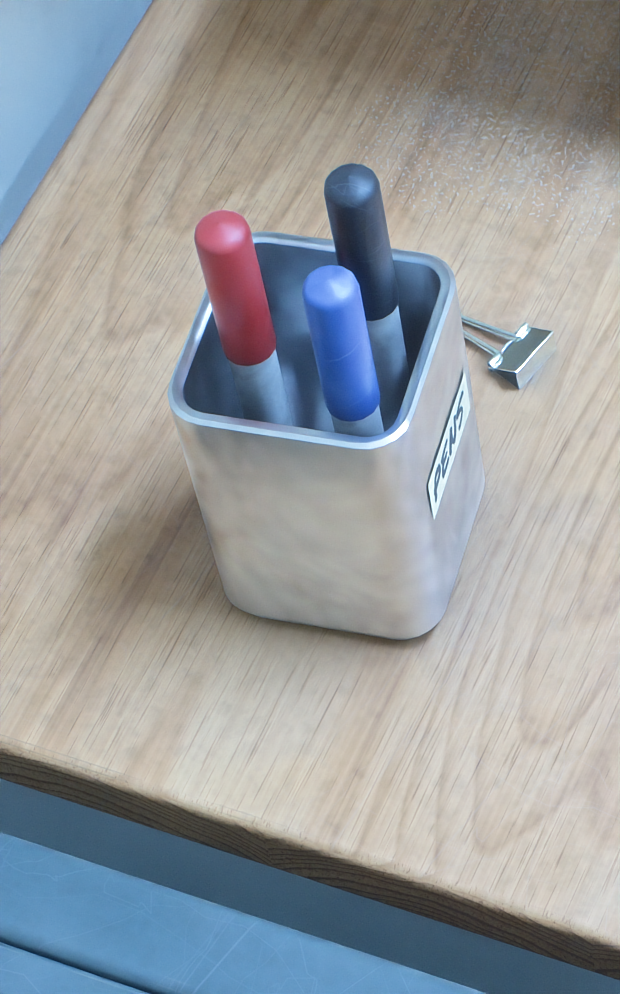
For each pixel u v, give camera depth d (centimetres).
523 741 81.3
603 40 94.3
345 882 81.3
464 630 83.3
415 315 79.9
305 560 80.4
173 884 89.0
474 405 87.3
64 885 73.3
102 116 94.7
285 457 76.2
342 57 95.0
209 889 88.2
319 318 72.2
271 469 76.9
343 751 81.6
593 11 95.0
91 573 85.5
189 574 85.2
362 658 83.1
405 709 82.1
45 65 95.2
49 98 96.1
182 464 87.2
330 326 72.4
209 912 72.5
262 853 81.9
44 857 73.8
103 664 83.9
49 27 94.7
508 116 93.0
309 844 80.4
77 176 93.4
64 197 93.0
